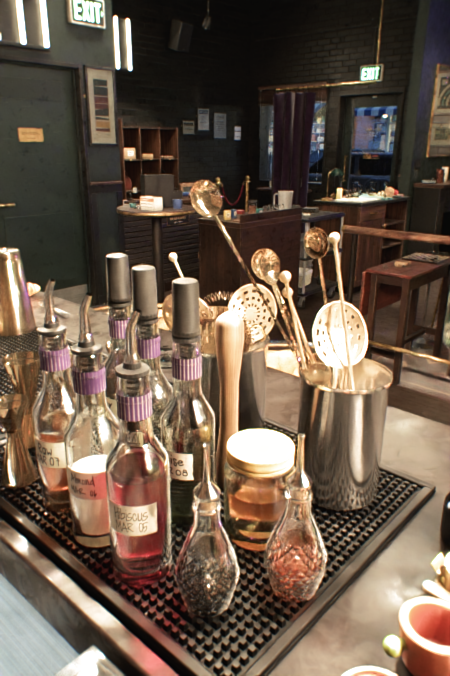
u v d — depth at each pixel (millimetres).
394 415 850
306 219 4864
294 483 465
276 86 8426
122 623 481
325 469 599
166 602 495
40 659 784
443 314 3896
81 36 4443
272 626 467
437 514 624
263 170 9162
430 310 5176
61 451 583
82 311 500
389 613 493
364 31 7408
